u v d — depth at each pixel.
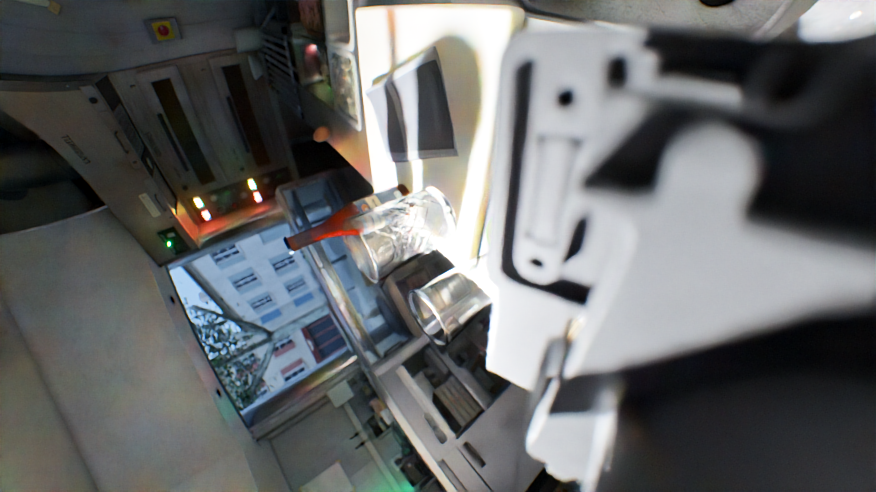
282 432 1.618
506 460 1.251
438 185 0.398
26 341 0.876
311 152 2.446
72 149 0.787
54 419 0.848
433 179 0.402
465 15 0.238
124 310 1.091
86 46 0.749
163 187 1.236
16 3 0.645
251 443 1.315
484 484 1.165
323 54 0.786
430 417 1.352
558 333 0.065
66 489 0.798
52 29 0.691
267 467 1.307
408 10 0.291
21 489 0.730
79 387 0.915
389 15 0.321
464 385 1.541
